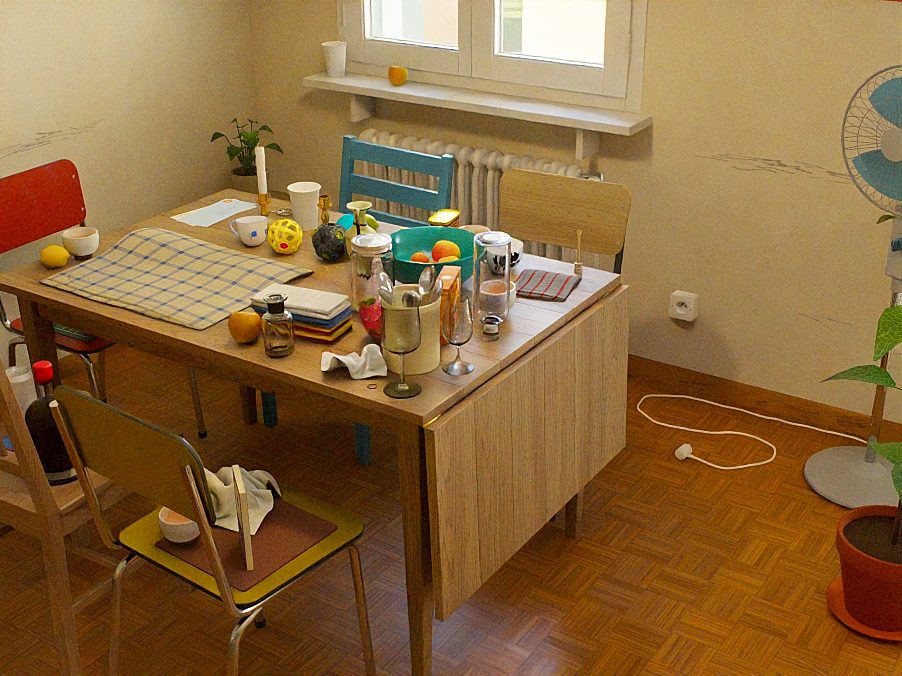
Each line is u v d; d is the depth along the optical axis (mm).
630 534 3172
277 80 4451
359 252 2573
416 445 2325
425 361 2379
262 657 2738
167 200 4280
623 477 3434
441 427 2248
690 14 3461
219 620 2861
